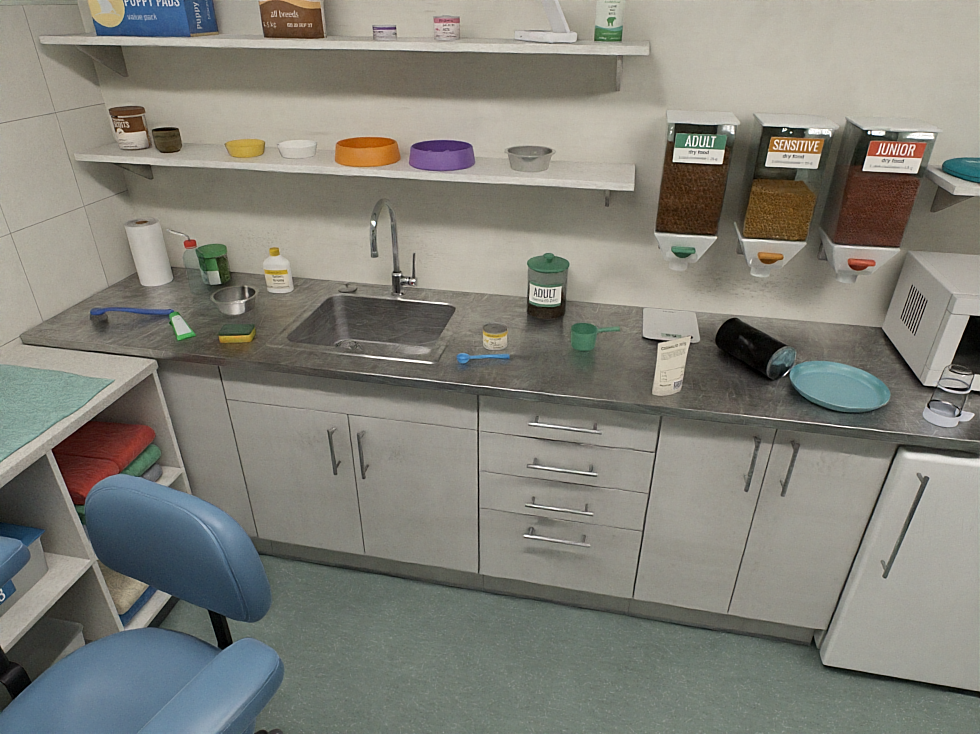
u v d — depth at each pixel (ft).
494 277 7.429
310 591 7.483
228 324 6.558
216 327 6.734
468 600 7.380
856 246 5.849
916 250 6.378
